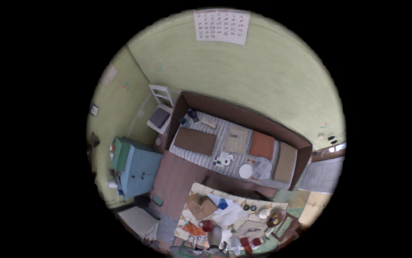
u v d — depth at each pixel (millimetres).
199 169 1375
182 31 251
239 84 619
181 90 949
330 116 290
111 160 494
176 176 1334
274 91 523
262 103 704
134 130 952
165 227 981
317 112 392
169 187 1274
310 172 1123
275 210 535
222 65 500
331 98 187
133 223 460
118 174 564
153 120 1059
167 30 219
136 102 829
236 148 989
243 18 125
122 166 607
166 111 1159
